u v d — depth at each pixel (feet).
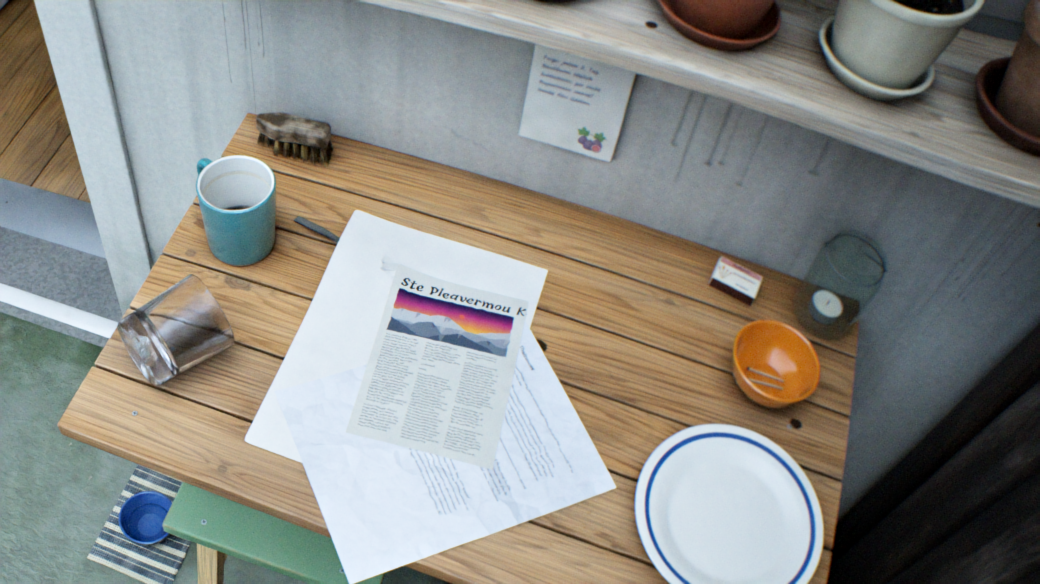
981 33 2.383
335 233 3.606
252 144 3.896
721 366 3.103
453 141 3.602
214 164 3.434
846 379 3.000
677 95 2.919
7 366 6.469
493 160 3.582
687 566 2.734
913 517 3.219
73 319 6.582
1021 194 2.075
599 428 3.056
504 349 3.246
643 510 2.825
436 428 3.128
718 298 3.243
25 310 6.692
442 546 2.924
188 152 4.400
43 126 7.635
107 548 5.697
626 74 2.912
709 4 2.303
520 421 3.104
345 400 3.233
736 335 3.156
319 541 4.032
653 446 2.993
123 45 3.997
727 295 3.244
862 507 3.801
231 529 4.112
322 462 3.128
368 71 3.515
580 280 3.361
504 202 3.585
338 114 3.774
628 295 3.301
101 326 6.521
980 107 2.157
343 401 3.233
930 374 3.218
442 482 3.030
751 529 2.771
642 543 2.833
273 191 3.329
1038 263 2.599
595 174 3.383
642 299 3.285
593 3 2.550
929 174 2.592
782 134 2.807
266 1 3.456
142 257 5.242
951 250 2.754
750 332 3.015
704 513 2.826
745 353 3.054
